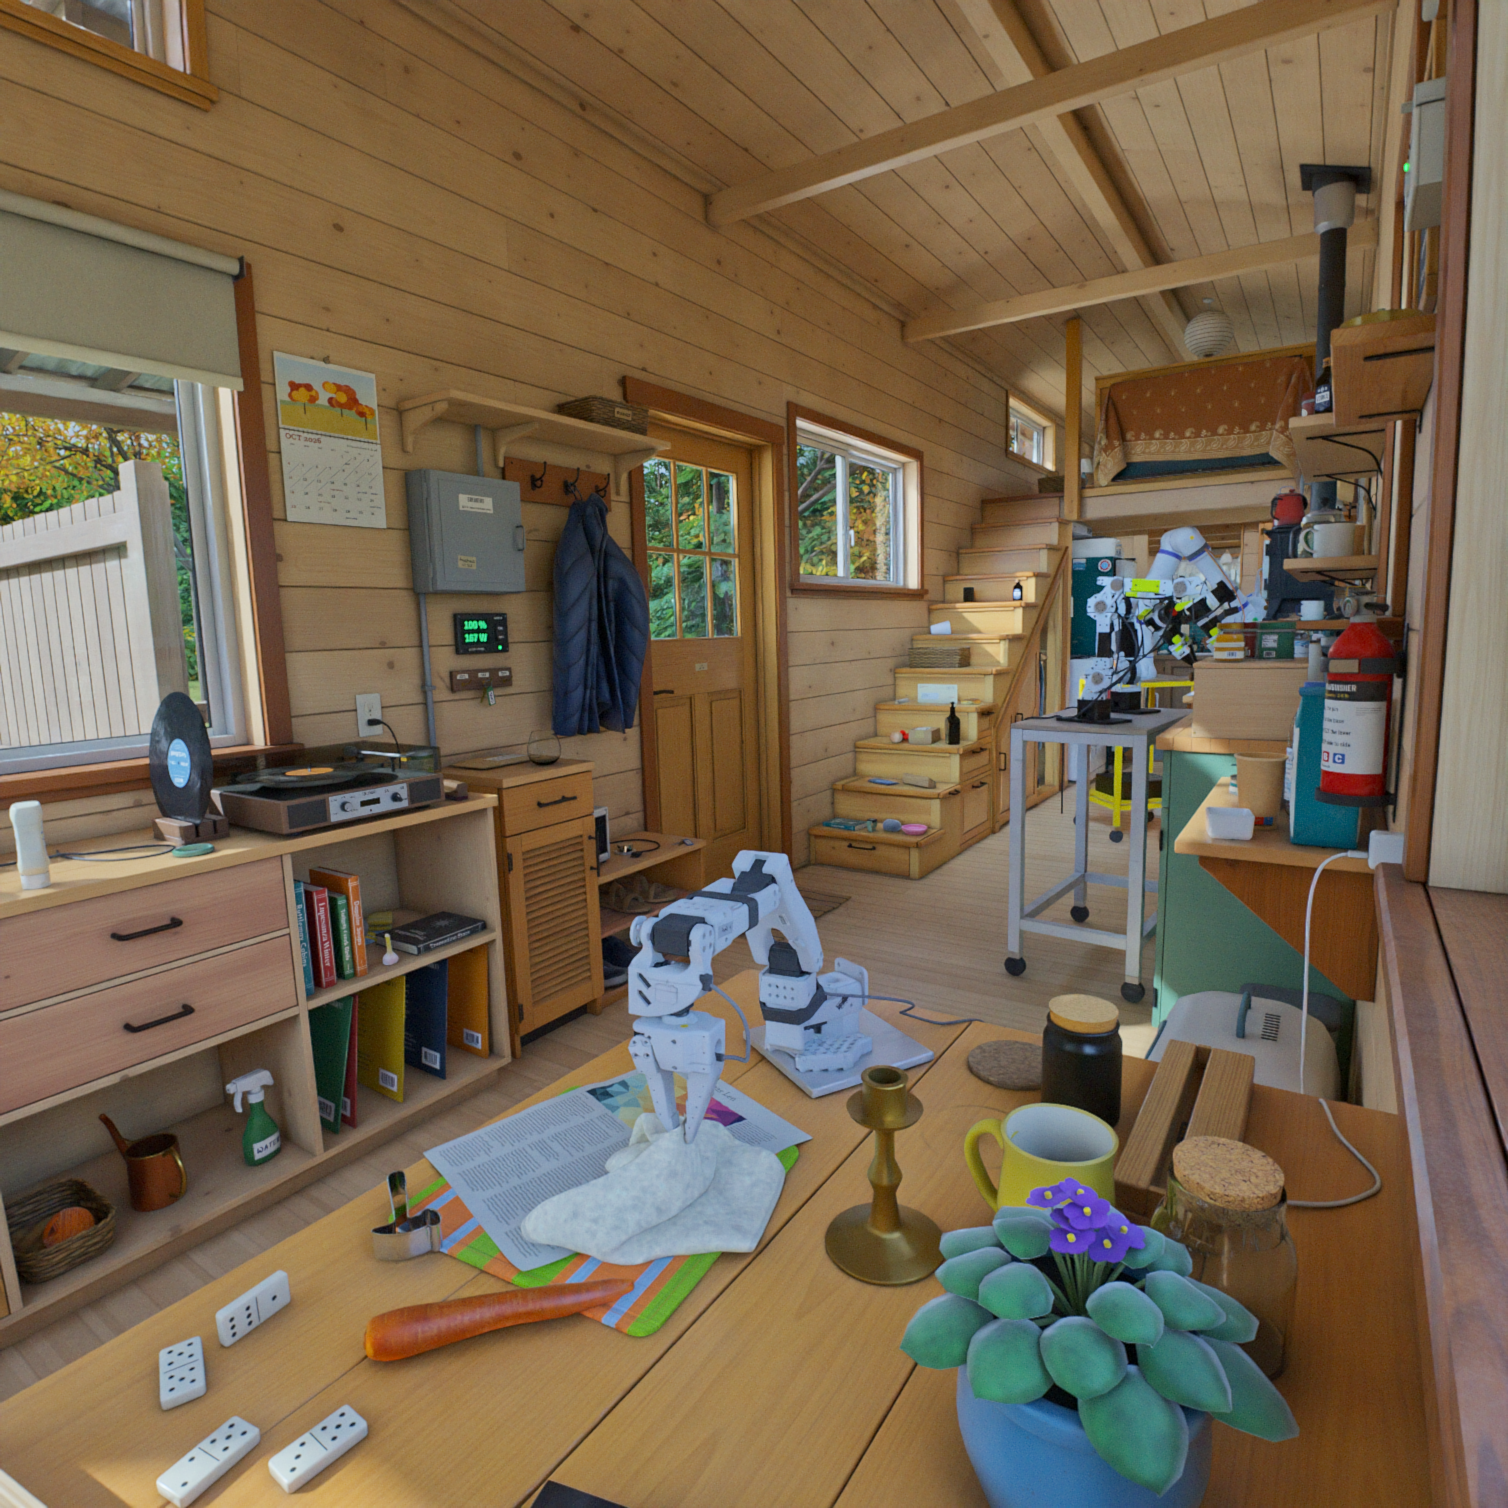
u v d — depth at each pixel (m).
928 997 2.846
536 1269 0.625
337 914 1.961
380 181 2.347
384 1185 0.733
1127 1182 0.654
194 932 1.665
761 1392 0.521
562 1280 0.614
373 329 2.359
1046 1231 0.451
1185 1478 0.393
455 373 2.585
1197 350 5.692
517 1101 2.275
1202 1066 0.859
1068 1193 0.443
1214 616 2.657
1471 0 0.714
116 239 1.802
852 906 3.794
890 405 5.003
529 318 2.803
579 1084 0.894
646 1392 0.523
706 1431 0.496
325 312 2.244
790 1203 0.697
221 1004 1.713
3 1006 1.417
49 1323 1.526
